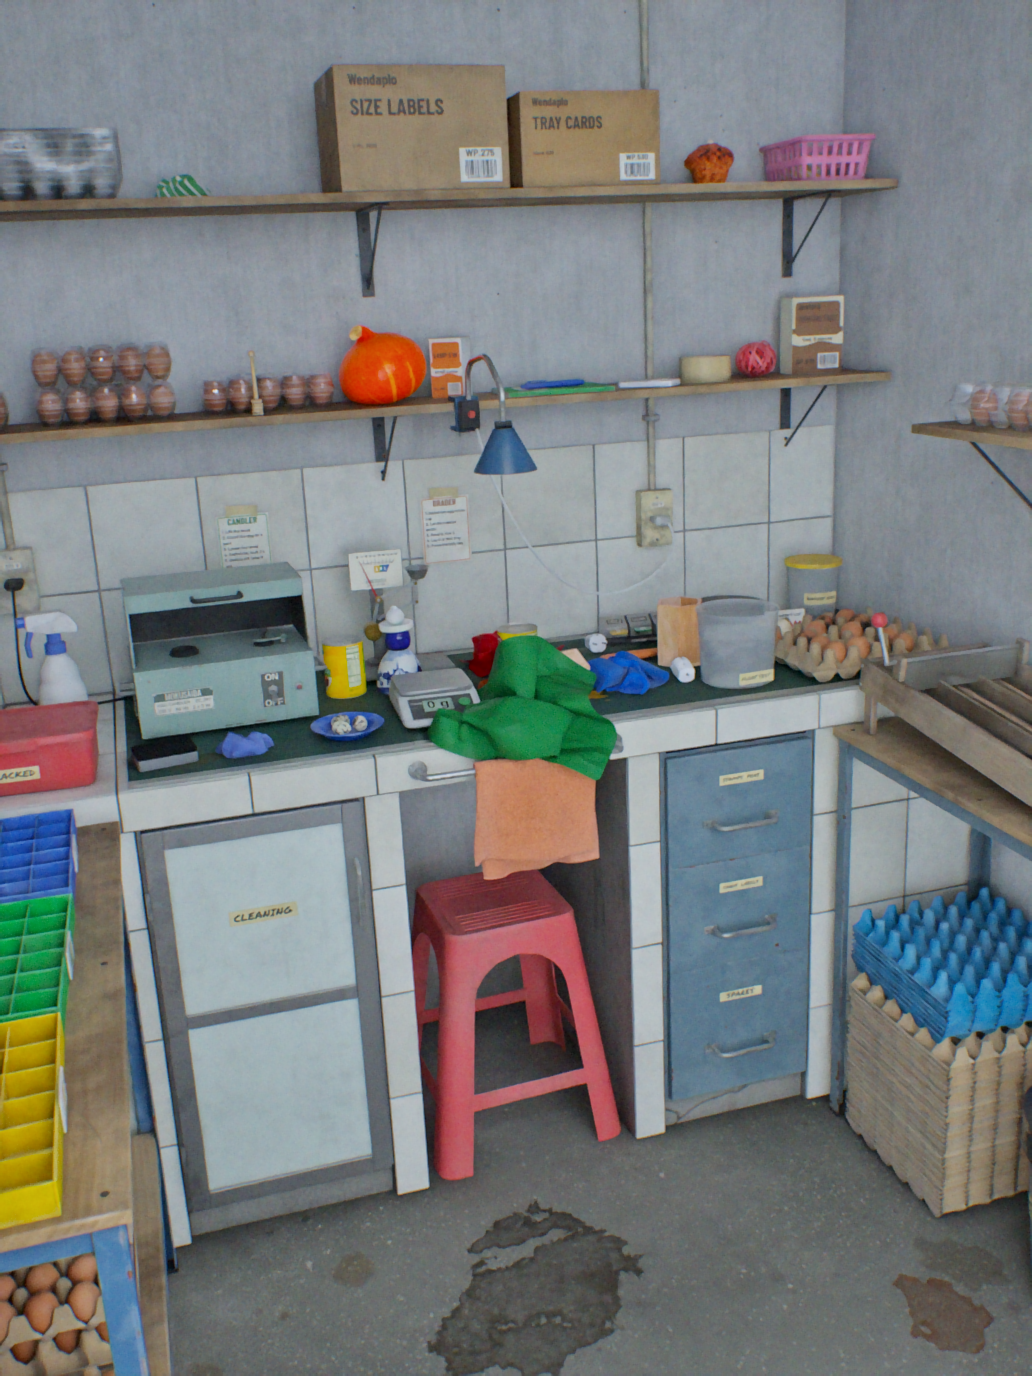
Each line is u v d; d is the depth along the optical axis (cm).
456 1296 210.0
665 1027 241.8
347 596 260.5
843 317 274.3
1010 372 225.7
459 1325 204.0
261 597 223.5
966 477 241.1
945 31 230.8
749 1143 243.9
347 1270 216.8
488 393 253.7
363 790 210.2
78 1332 158.3
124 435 241.0
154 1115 209.8
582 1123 252.2
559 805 213.9
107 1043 138.1
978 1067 213.9
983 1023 212.2
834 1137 244.5
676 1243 219.3
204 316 239.6
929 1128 219.1
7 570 237.8
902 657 214.6
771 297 270.9
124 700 245.5
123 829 200.5
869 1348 195.8
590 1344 199.0
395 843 215.6
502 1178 237.6
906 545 262.6
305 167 238.0
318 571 257.5
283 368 246.1
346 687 239.2
